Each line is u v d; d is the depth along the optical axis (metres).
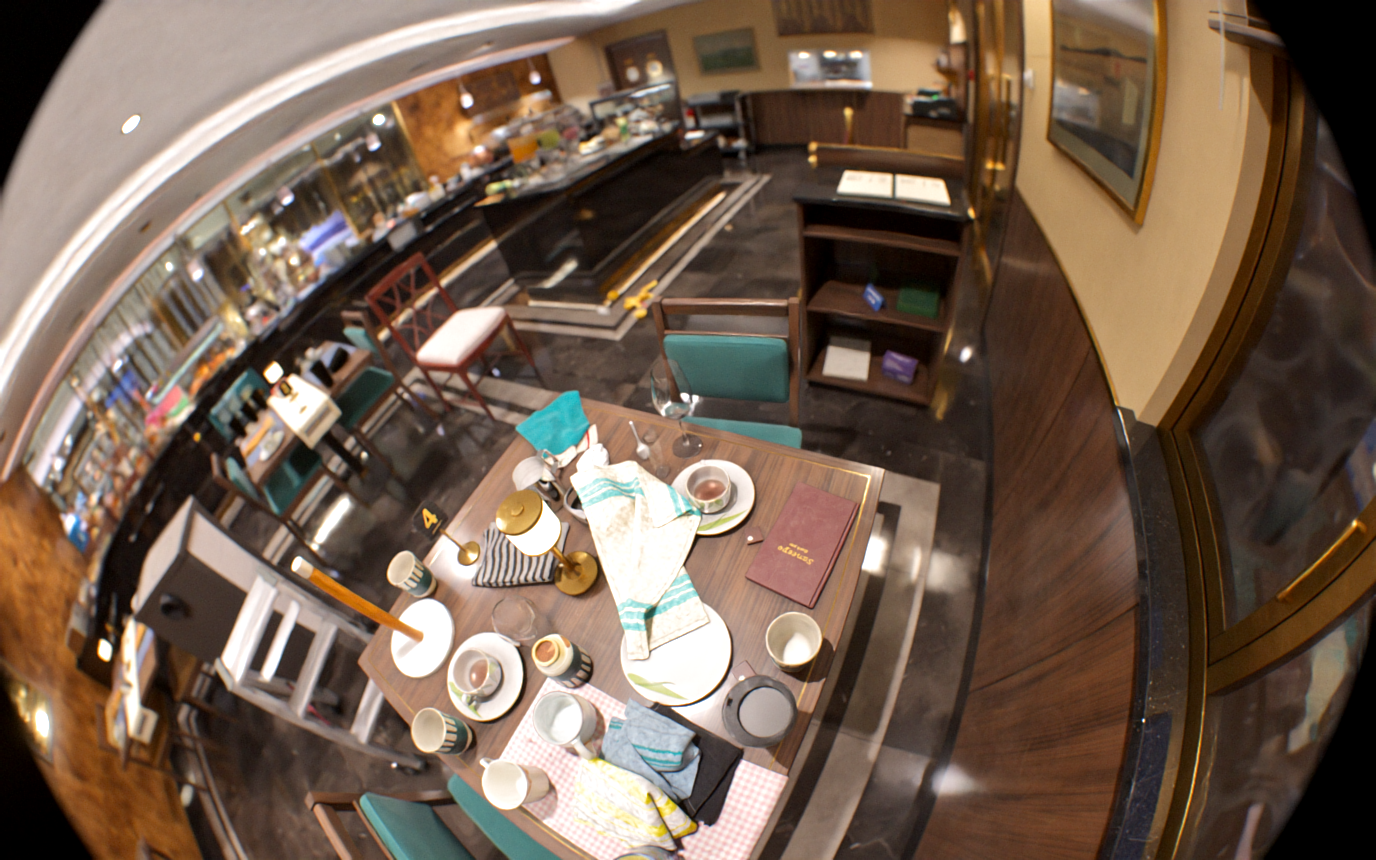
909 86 3.753
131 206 0.829
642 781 0.461
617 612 0.731
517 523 0.605
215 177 1.633
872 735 1.027
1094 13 0.313
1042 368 1.026
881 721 1.048
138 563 1.598
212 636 0.999
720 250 3.223
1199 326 0.313
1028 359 1.170
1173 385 0.403
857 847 0.800
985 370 1.804
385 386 2.119
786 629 0.618
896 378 1.825
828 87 4.149
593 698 0.631
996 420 1.487
